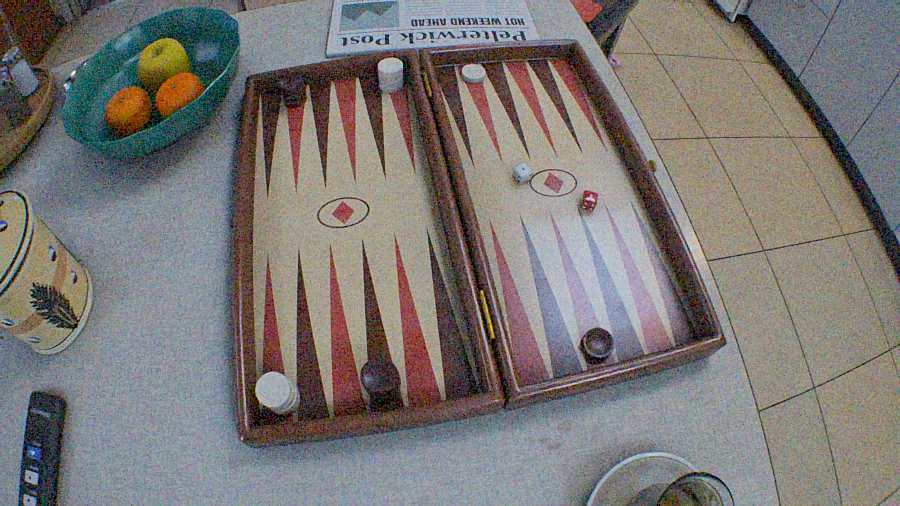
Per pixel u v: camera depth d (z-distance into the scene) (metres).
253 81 0.518
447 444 0.363
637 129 0.533
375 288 0.418
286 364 0.382
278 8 0.647
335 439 0.359
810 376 1.122
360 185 0.472
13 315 0.307
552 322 0.406
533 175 0.482
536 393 0.353
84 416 0.351
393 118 0.517
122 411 0.358
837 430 1.031
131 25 1.901
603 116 0.526
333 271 0.425
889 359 1.130
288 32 0.613
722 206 1.408
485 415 0.375
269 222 0.449
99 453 0.336
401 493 0.342
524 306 0.413
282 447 0.356
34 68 0.566
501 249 0.440
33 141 0.524
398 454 0.358
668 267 0.434
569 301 0.416
